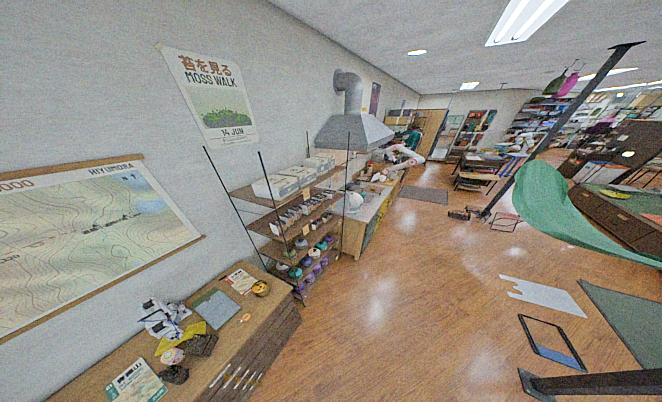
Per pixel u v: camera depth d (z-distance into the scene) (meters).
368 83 1.922
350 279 1.825
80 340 0.637
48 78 0.421
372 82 2.001
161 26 0.542
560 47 1.472
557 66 2.141
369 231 1.897
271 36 0.841
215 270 1.044
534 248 2.164
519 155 3.836
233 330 0.786
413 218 2.842
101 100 0.496
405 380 1.127
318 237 1.366
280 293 0.944
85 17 0.434
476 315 1.474
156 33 0.538
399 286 1.738
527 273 1.838
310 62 1.107
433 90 4.234
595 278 1.764
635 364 1.170
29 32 0.386
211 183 0.842
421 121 4.867
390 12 0.890
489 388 1.086
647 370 0.698
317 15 0.899
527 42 1.342
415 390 1.086
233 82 0.768
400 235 2.458
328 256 1.975
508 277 1.798
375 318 1.472
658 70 2.555
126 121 0.549
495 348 1.267
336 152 1.822
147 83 0.558
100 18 0.451
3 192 0.421
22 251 0.471
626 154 2.533
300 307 1.572
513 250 2.143
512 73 2.484
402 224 2.698
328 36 1.145
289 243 1.310
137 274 0.716
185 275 0.894
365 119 1.422
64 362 0.621
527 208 1.623
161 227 0.726
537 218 1.474
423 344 1.300
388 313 1.506
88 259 0.580
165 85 0.594
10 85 0.388
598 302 1.544
